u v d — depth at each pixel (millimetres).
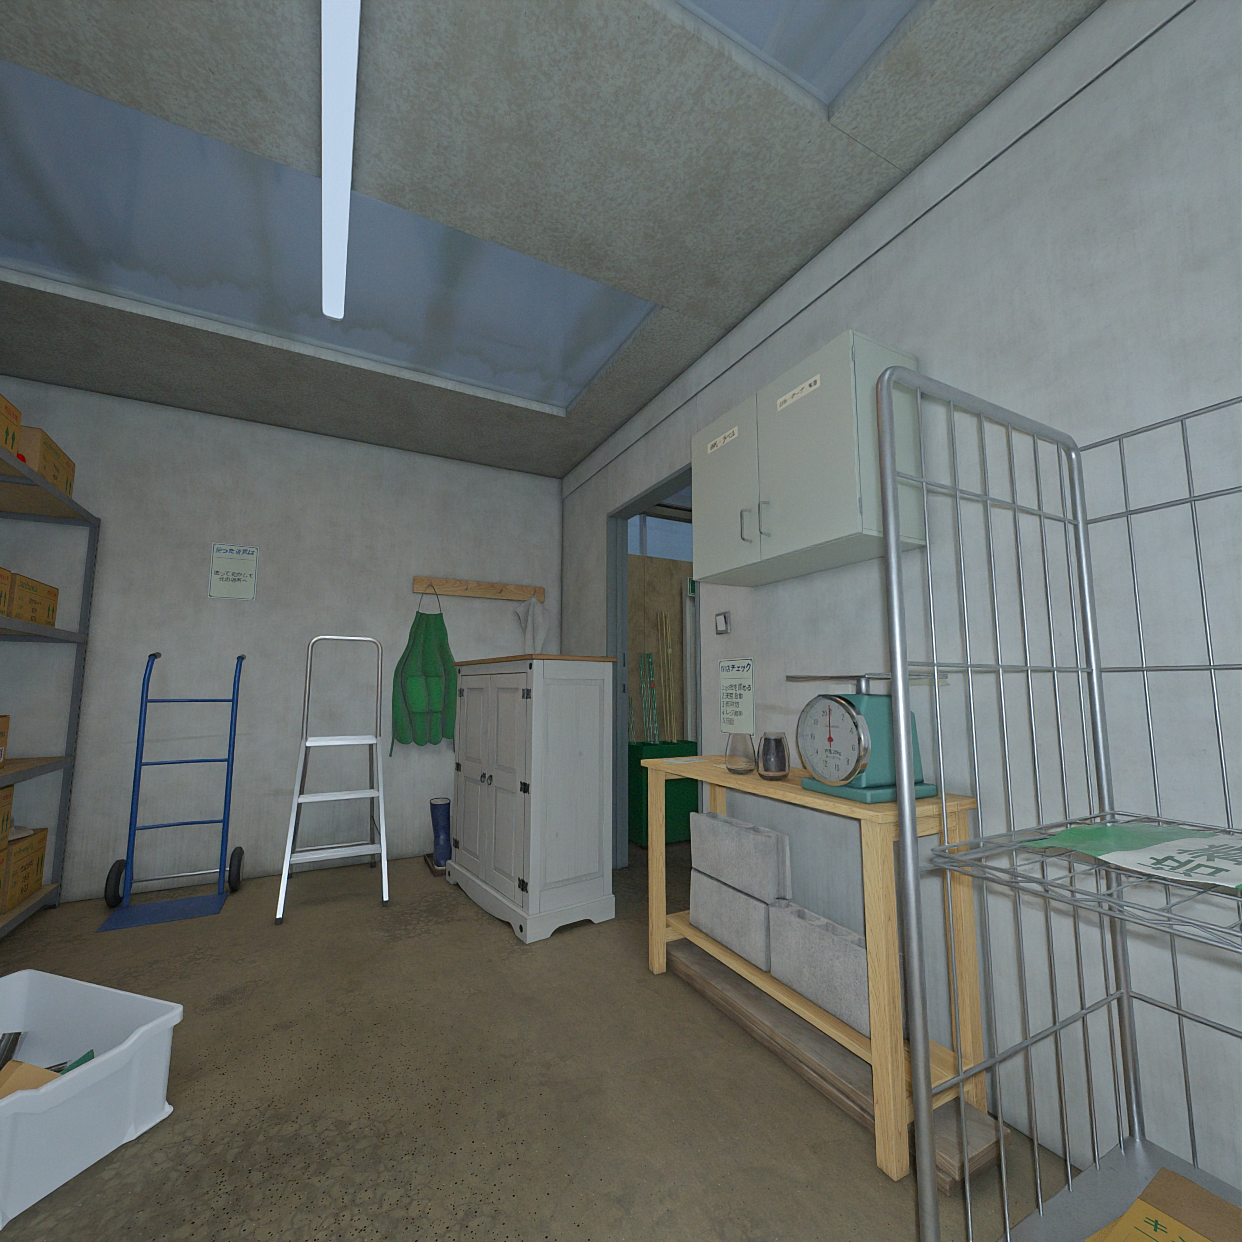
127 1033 1356
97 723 2669
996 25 1244
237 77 1352
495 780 2519
